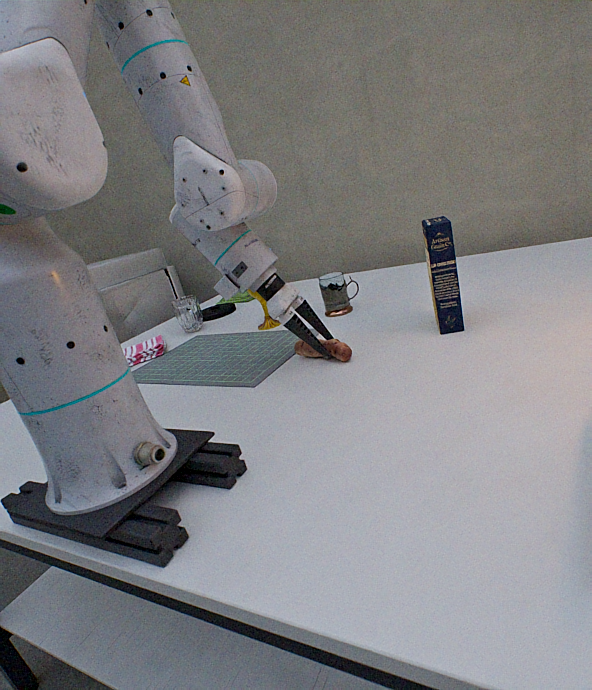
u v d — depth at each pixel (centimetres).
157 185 196.3
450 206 145.2
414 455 48.0
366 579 34.5
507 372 60.4
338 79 144.2
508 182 134.9
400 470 46.1
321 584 35.1
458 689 26.9
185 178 57.2
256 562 39.0
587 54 114.6
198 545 42.9
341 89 145.1
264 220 179.2
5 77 32.0
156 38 53.1
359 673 33.0
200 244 73.6
